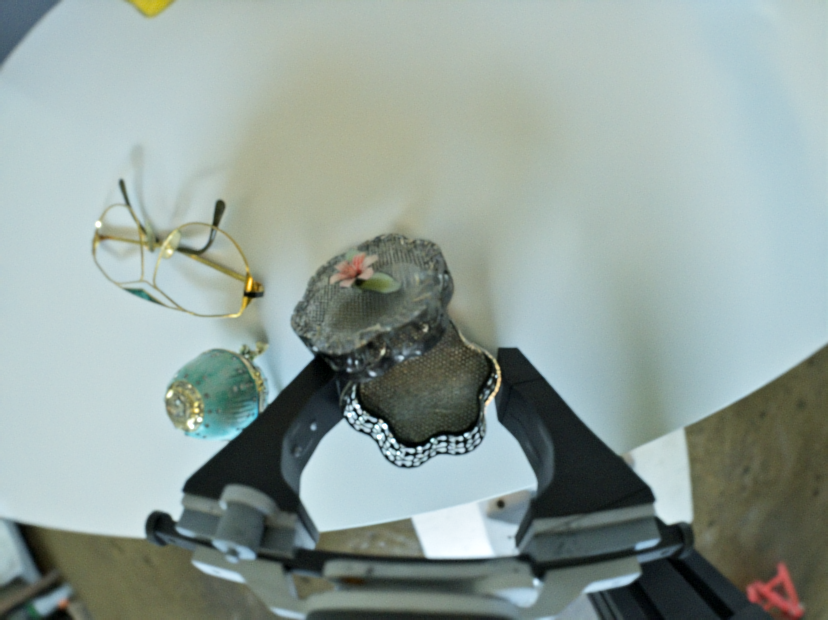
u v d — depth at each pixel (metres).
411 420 0.175
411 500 0.174
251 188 0.185
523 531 0.097
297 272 0.182
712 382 0.162
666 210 0.167
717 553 0.787
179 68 0.194
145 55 0.199
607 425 0.167
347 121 0.182
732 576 0.772
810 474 0.754
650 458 0.381
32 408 0.201
